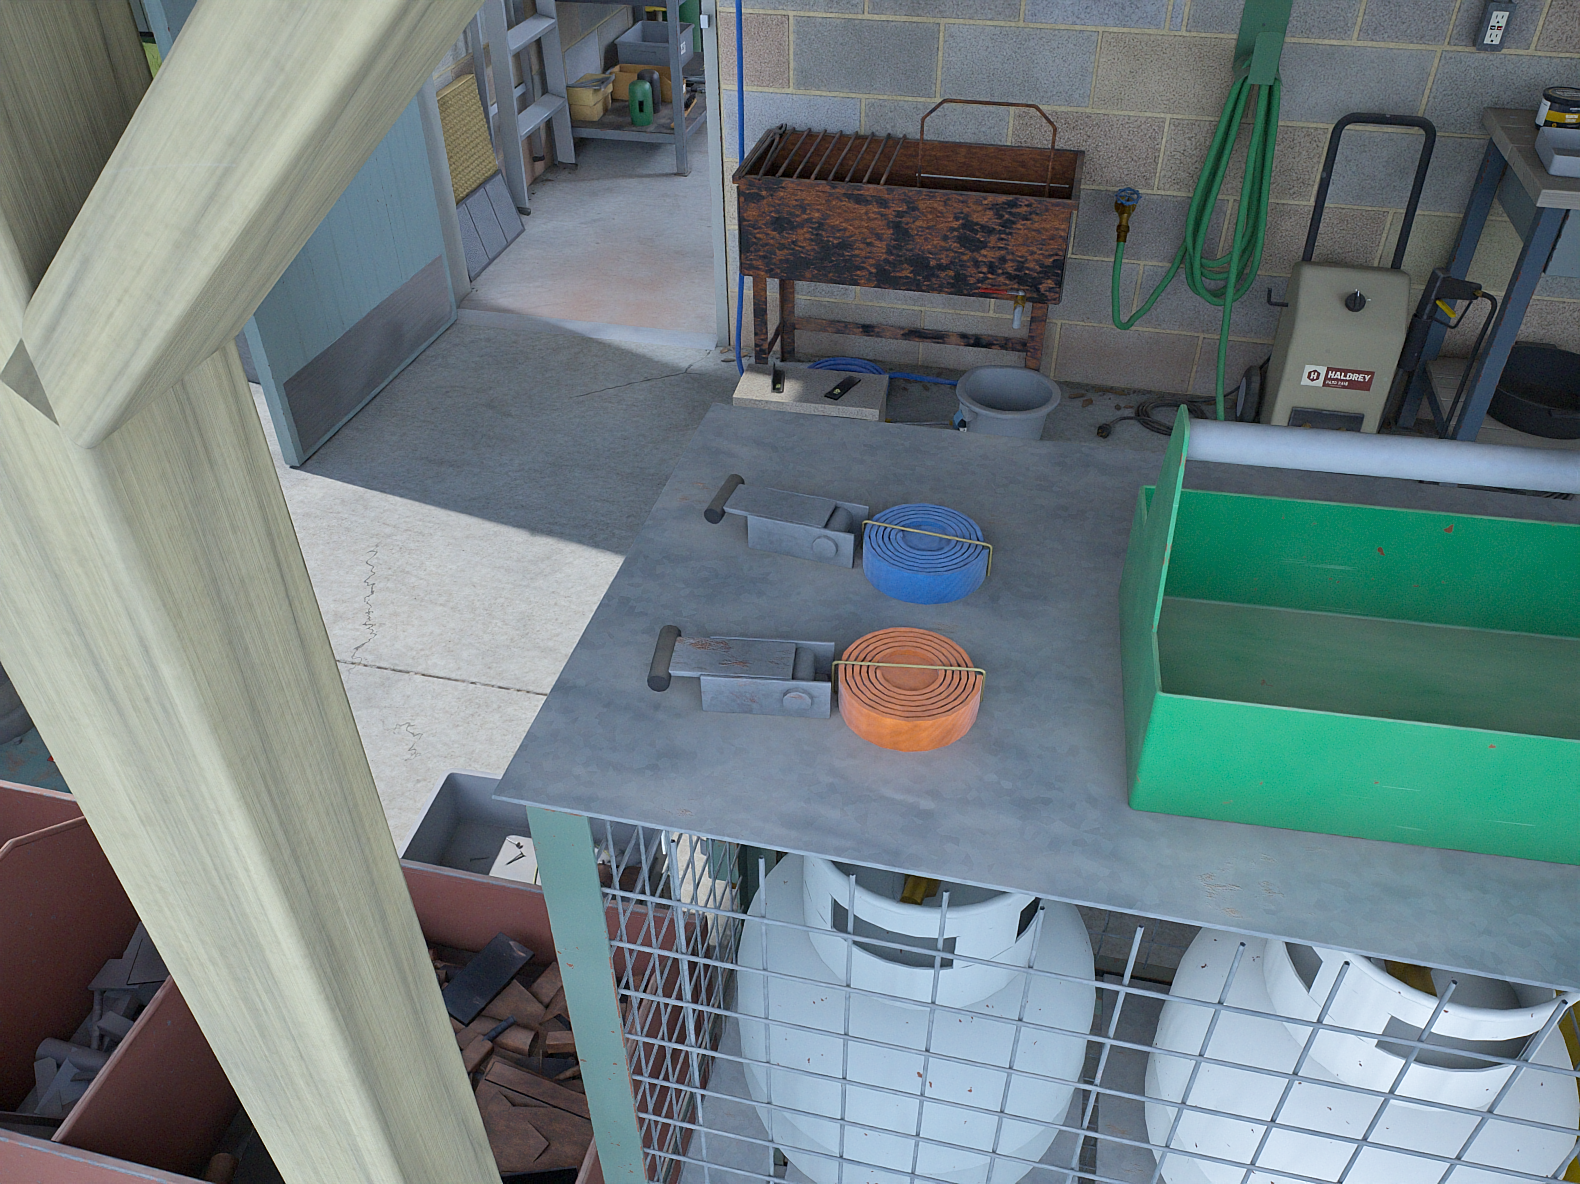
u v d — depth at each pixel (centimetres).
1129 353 363.3
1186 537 80.4
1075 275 352.6
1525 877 65.2
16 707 231.7
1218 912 63.6
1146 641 68.8
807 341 385.4
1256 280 341.5
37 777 226.1
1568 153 274.4
